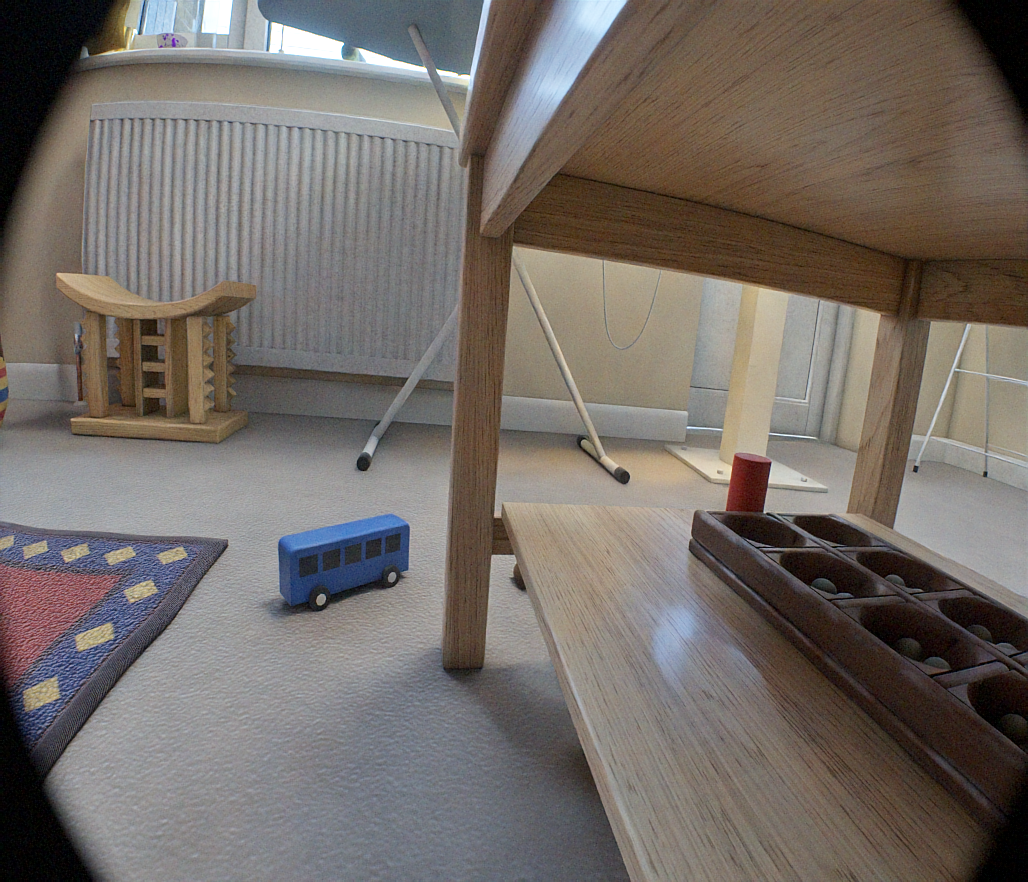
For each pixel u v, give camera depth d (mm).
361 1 977
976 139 232
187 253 1310
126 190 1243
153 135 1228
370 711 434
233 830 306
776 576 317
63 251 1303
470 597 491
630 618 313
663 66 241
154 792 316
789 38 197
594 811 364
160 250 1294
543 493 1077
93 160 1199
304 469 1046
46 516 668
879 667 234
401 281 1451
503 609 621
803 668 277
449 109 1111
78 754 322
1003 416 1882
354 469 1086
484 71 270
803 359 2190
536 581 345
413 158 1396
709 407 2115
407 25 1067
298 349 1427
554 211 450
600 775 203
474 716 445
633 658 273
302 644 507
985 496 1563
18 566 515
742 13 187
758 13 185
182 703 401
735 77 239
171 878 263
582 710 232
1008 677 214
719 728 227
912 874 153
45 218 1267
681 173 400
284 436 1279
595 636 290
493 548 500
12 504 678
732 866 161
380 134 1361
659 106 287
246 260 1352
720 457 1550
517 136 243
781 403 2187
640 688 250
